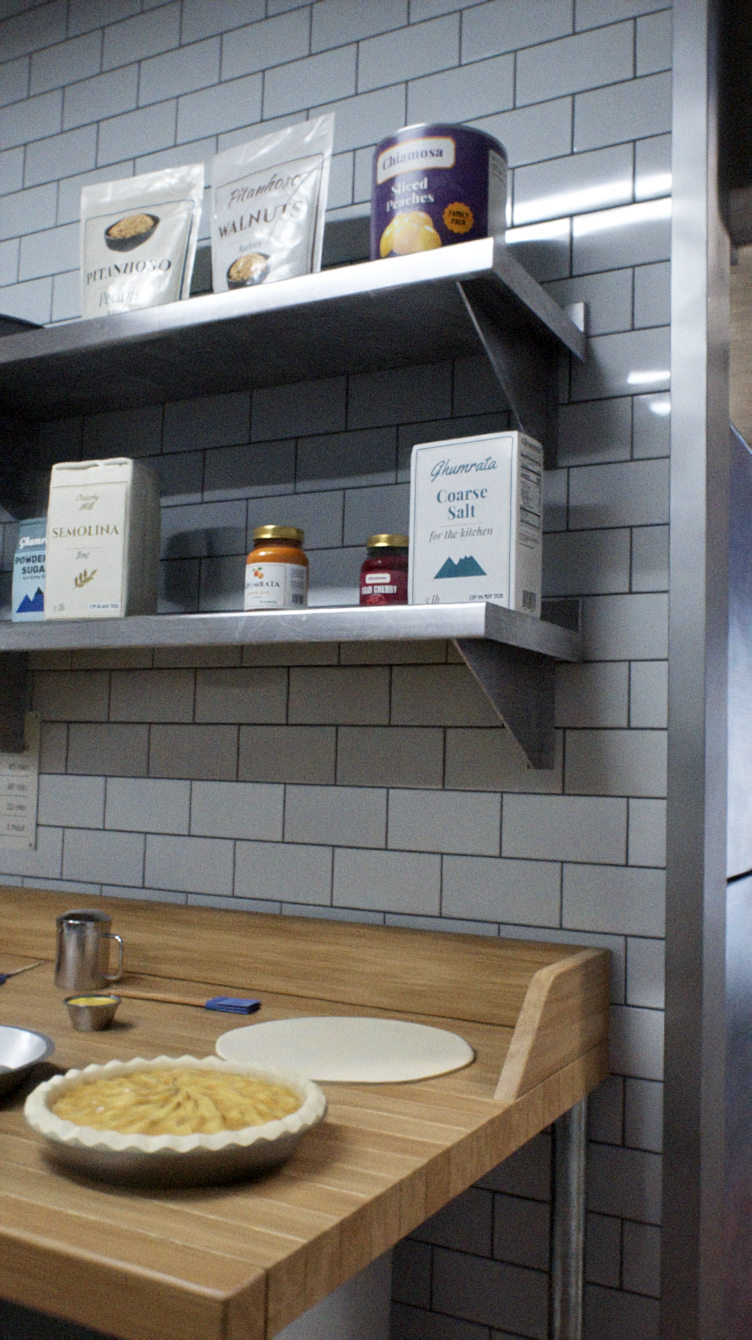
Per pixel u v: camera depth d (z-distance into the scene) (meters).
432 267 1.153
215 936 1.543
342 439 1.541
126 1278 0.686
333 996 1.452
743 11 1.452
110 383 1.607
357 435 1.530
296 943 1.483
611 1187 1.295
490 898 1.391
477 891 1.400
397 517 1.492
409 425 1.494
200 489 1.647
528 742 1.332
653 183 1.364
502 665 1.264
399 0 1.553
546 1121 1.118
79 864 1.698
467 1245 1.370
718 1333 1.322
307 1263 0.729
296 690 1.544
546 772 1.370
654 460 1.338
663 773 1.305
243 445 1.618
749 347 2.651
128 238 1.557
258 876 1.549
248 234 1.440
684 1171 1.256
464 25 1.502
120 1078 0.976
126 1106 0.867
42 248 1.835
